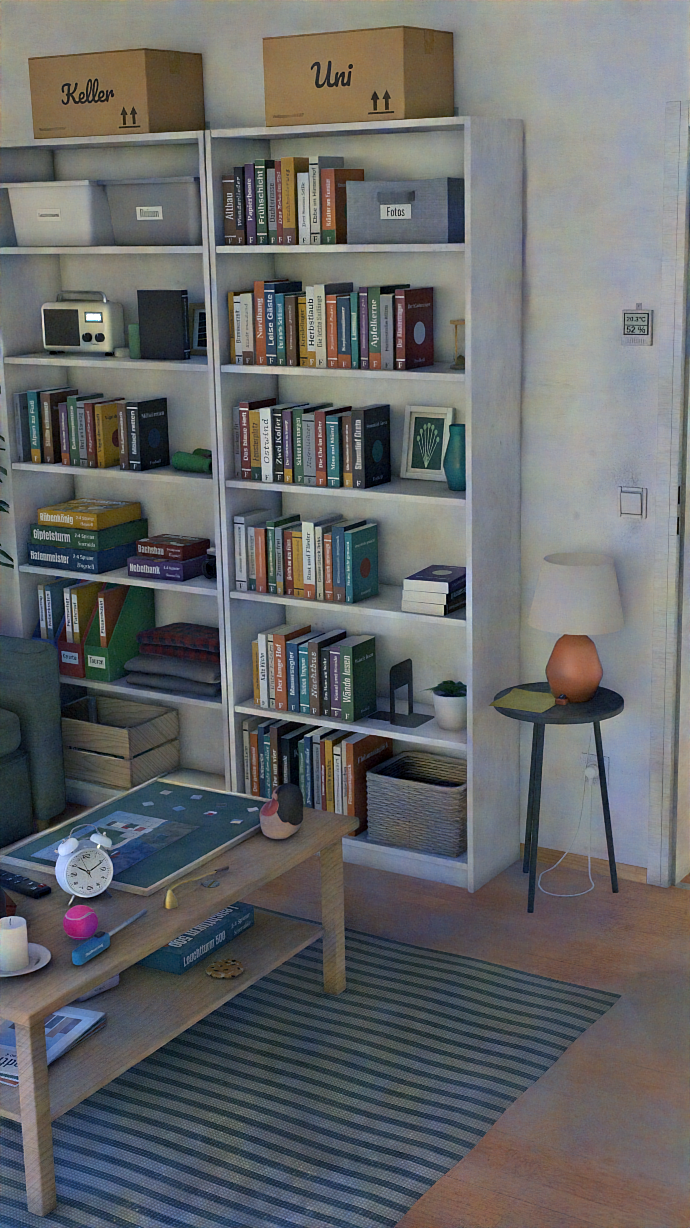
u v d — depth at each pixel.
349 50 4.178
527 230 4.344
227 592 4.744
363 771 4.723
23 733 4.892
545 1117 3.405
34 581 5.231
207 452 4.873
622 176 4.178
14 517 5.123
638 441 4.306
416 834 4.603
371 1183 3.178
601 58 4.142
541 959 4.114
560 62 4.200
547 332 4.376
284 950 3.793
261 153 4.647
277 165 4.394
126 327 5.087
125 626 5.131
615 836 4.592
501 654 4.504
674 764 4.460
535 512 4.508
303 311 4.456
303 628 4.783
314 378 4.766
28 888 3.460
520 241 4.331
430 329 4.413
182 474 4.789
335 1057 3.648
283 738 4.801
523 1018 3.805
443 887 4.561
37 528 5.111
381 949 4.175
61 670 5.191
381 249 4.245
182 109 4.668
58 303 5.011
